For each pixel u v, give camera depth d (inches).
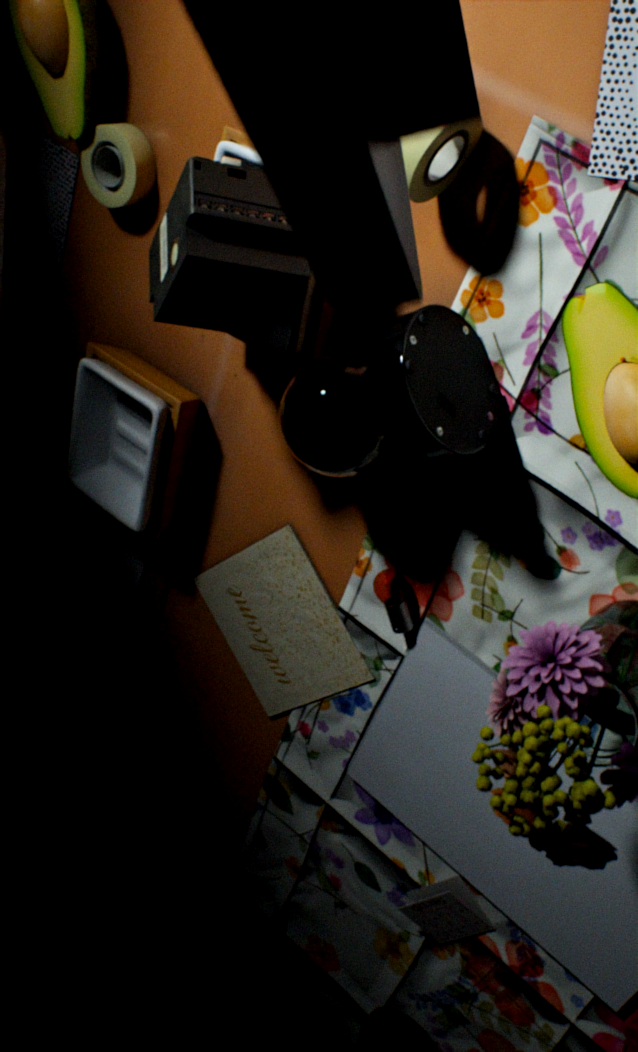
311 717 31.64
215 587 32.30
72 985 48.85
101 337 31.84
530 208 21.81
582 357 20.98
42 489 36.16
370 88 2.74
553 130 20.95
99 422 31.20
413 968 32.72
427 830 29.85
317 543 29.09
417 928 31.95
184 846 38.70
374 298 3.10
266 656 31.91
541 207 21.65
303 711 31.78
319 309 24.42
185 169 21.91
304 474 28.51
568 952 28.03
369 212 2.73
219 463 30.47
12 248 33.06
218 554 31.88
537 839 20.52
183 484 31.41
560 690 19.86
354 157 2.53
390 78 2.71
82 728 40.27
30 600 39.12
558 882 27.40
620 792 19.65
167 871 40.05
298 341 24.59
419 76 2.72
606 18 19.68
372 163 2.55
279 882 35.61
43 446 35.31
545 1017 29.78
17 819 46.54
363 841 32.14
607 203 20.77
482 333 23.52
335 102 2.35
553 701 19.84
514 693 20.19
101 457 32.05
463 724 27.61
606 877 26.34
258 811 34.96
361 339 25.77
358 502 27.64
